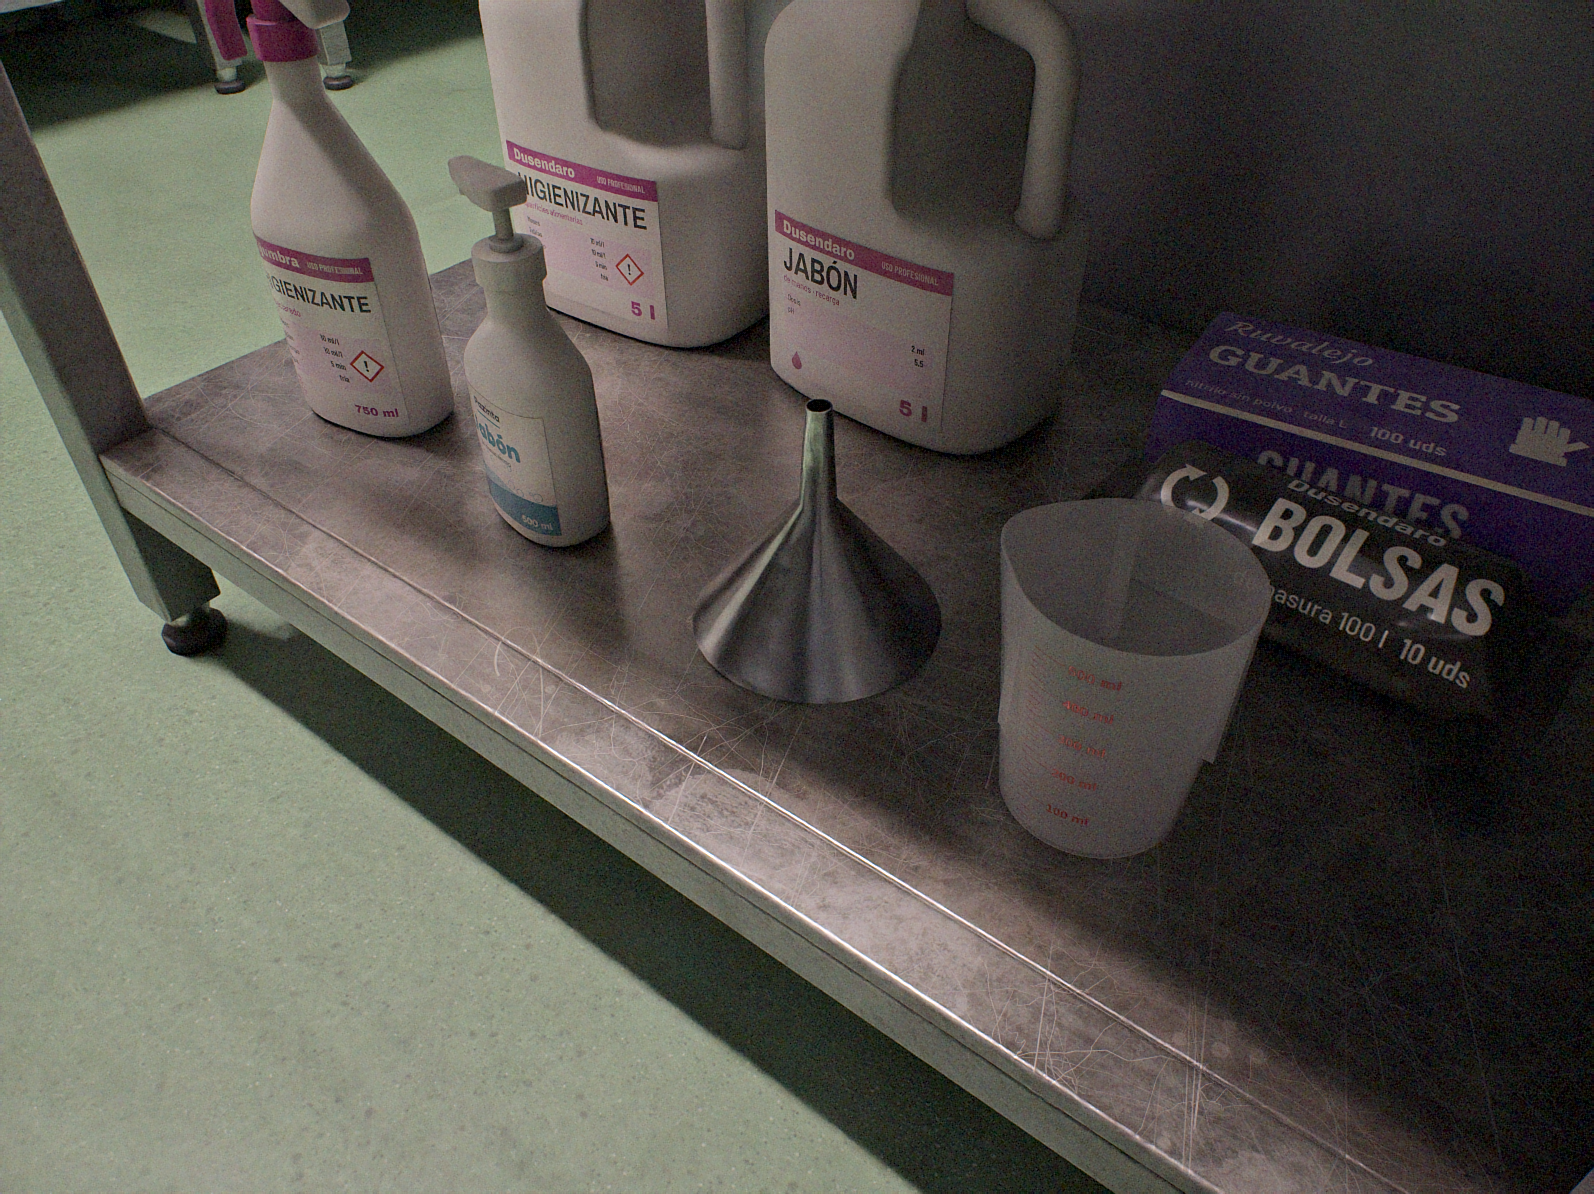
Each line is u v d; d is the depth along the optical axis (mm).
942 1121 569
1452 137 680
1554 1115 398
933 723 536
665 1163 554
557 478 602
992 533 644
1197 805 500
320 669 808
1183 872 473
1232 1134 393
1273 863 477
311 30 599
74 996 620
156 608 788
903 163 616
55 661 814
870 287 663
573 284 810
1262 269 787
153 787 728
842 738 529
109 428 705
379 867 683
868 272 659
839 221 655
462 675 559
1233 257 795
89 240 1344
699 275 763
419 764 743
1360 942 449
